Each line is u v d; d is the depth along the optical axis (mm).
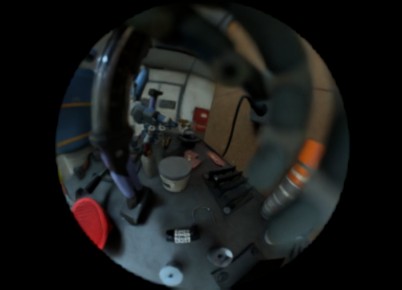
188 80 1938
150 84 1514
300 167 72
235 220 118
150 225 76
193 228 88
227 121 470
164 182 162
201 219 119
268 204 118
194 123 2354
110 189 92
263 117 208
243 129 355
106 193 75
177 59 1164
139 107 234
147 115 234
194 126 2338
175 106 2142
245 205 159
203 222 113
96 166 109
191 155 366
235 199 137
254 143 296
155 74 1450
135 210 76
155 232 67
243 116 351
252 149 305
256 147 286
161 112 2044
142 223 72
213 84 2284
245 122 341
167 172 157
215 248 52
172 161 201
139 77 272
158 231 71
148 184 170
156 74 1463
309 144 59
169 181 154
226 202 166
